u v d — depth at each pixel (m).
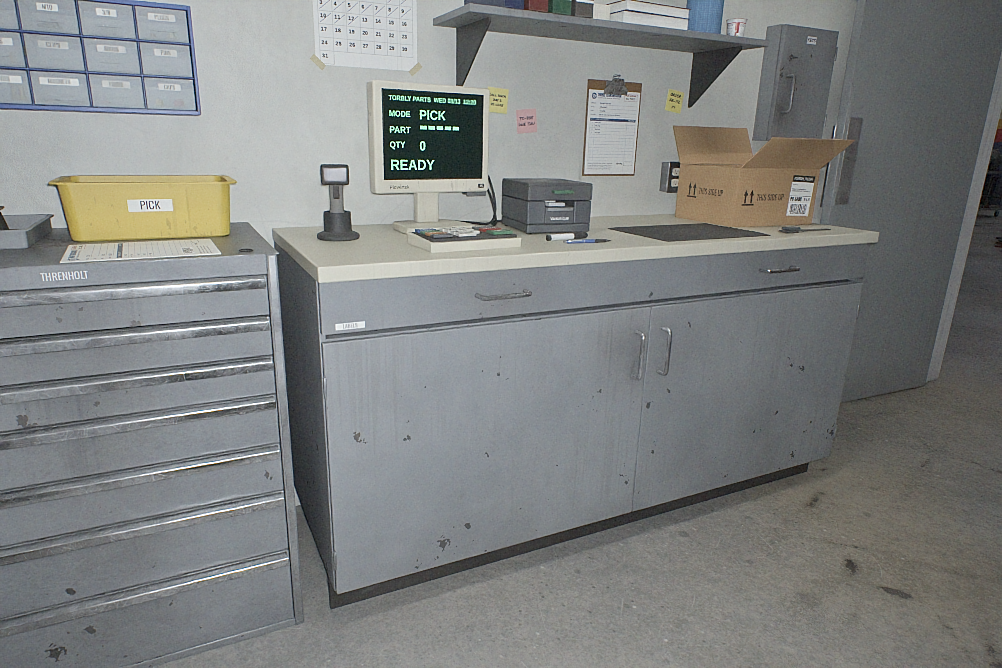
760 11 2.456
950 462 2.561
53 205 1.635
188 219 1.517
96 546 1.361
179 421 1.339
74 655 1.402
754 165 2.088
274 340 1.411
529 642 1.589
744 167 2.085
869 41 2.563
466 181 1.892
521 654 1.552
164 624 1.473
